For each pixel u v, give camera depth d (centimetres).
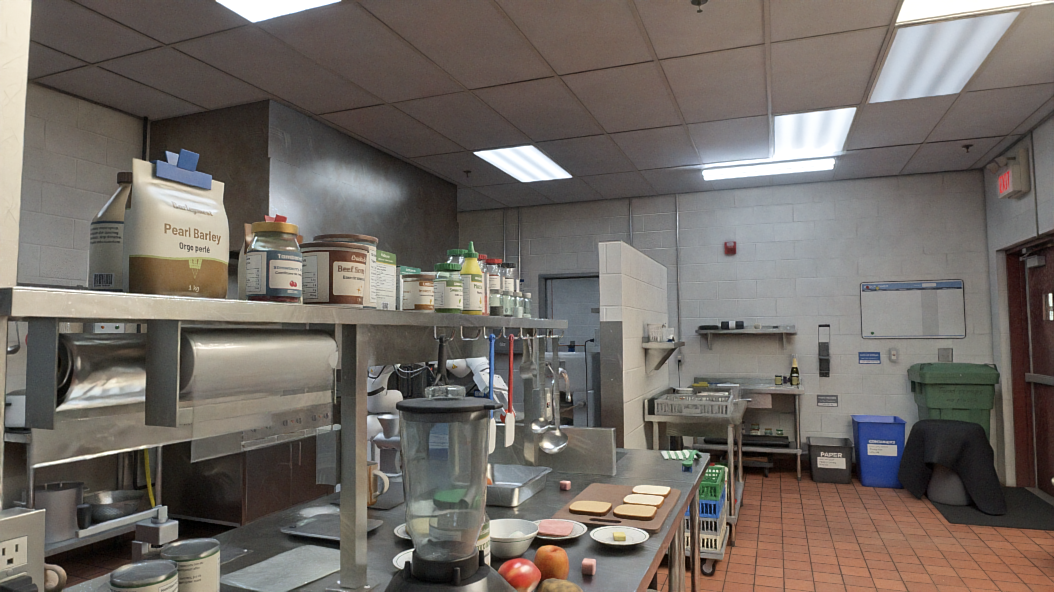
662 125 484.4
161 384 83.8
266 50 351.0
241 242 424.5
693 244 709.4
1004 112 454.4
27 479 337.3
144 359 90.9
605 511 177.6
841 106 442.0
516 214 789.0
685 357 706.1
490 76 390.3
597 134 505.6
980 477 491.7
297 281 102.1
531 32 333.3
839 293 653.2
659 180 657.3
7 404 346.0
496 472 223.2
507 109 448.1
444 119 467.7
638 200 734.5
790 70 382.6
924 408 578.8
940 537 432.4
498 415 308.2
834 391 650.1
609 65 375.1
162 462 413.0
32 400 81.9
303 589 129.6
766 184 676.9
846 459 589.4
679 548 215.8
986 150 550.6
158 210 80.9
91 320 94.3
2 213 70.0
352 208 500.7
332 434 130.6
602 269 397.5
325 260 112.6
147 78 386.2
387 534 165.7
